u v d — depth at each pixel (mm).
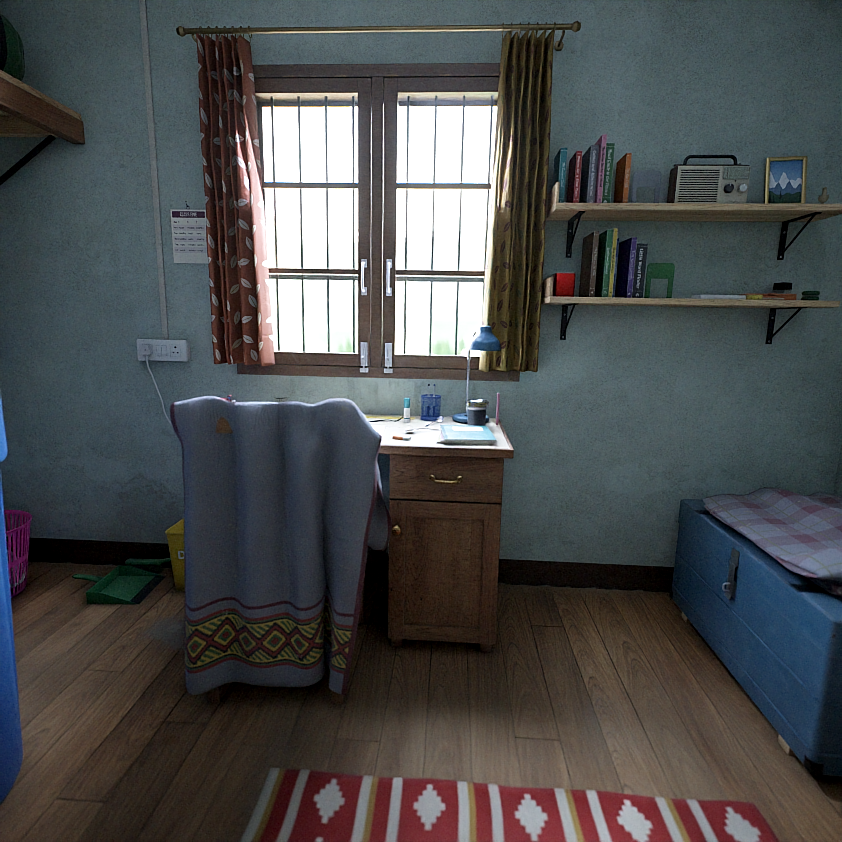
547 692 1703
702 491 2263
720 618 1832
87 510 2463
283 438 1472
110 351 2320
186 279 2243
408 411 2102
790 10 1931
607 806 1298
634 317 2155
